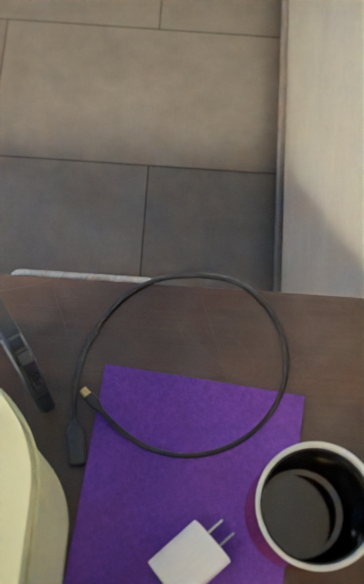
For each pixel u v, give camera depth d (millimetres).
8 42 1929
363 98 1036
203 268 1787
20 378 788
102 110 1886
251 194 1838
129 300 813
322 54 1381
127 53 1929
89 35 1940
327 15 1356
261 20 1963
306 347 804
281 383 787
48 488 643
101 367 793
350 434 781
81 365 788
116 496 757
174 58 1929
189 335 804
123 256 1790
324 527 752
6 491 541
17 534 534
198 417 779
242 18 1963
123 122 1879
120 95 1898
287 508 753
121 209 1820
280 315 812
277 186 1814
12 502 539
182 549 723
